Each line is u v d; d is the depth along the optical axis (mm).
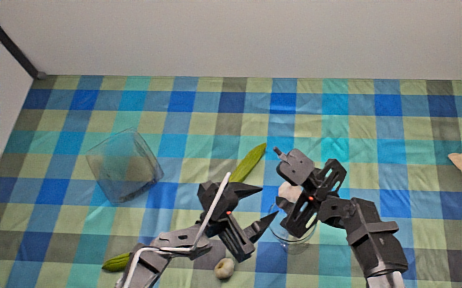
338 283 983
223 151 1168
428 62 1181
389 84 1245
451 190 1077
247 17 1077
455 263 990
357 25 1078
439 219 1042
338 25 1082
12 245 1072
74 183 1147
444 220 1040
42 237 1078
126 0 1052
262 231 764
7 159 1195
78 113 1258
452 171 1101
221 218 658
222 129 1203
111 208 1105
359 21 1066
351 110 1209
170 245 659
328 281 986
